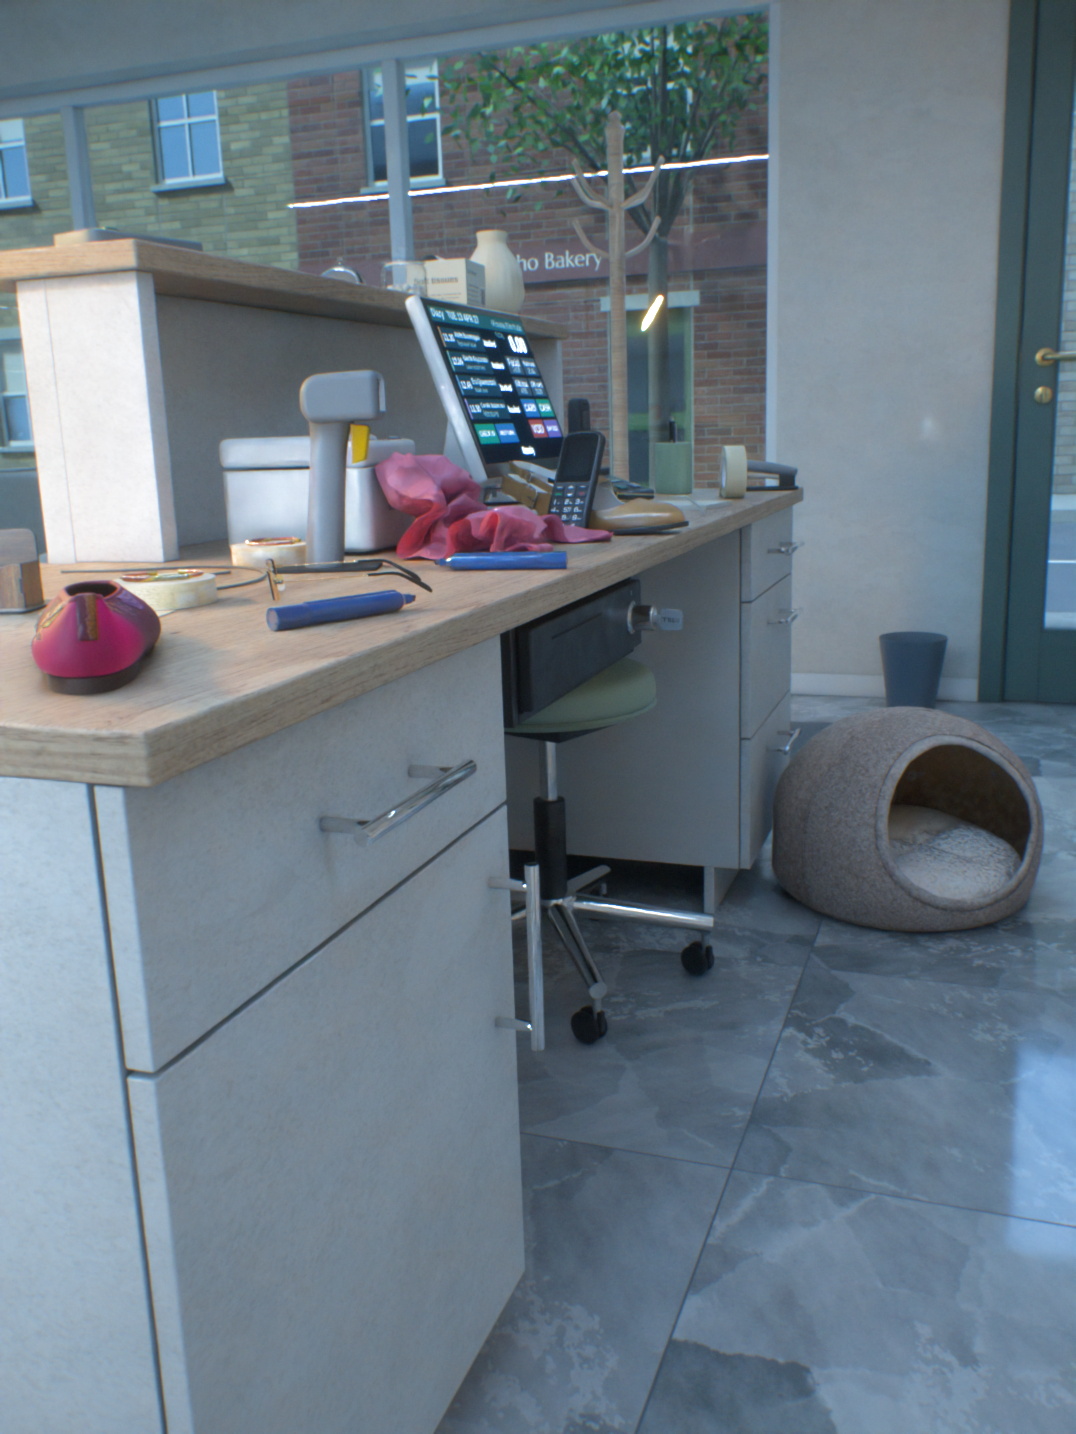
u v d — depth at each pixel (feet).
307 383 3.946
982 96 11.627
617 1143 5.150
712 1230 4.576
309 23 13.666
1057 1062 5.671
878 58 11.852
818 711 12.597
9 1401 2.410
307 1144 2.605
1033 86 11.471
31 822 2.070
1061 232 11.649
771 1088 5.533
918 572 12.746
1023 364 12.000
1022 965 6.674
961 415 12.286
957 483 12.434
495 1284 3.689
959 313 12.093
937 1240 4.478
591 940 7.187
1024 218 11.691
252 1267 2.426
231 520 4.762
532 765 7.709
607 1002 6.409
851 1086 5.527
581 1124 5.299
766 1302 4.193
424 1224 3.186
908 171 11.975
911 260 12.136
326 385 3.942
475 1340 3.557
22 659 2.636
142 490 4.562
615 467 12.508
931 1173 4.874
